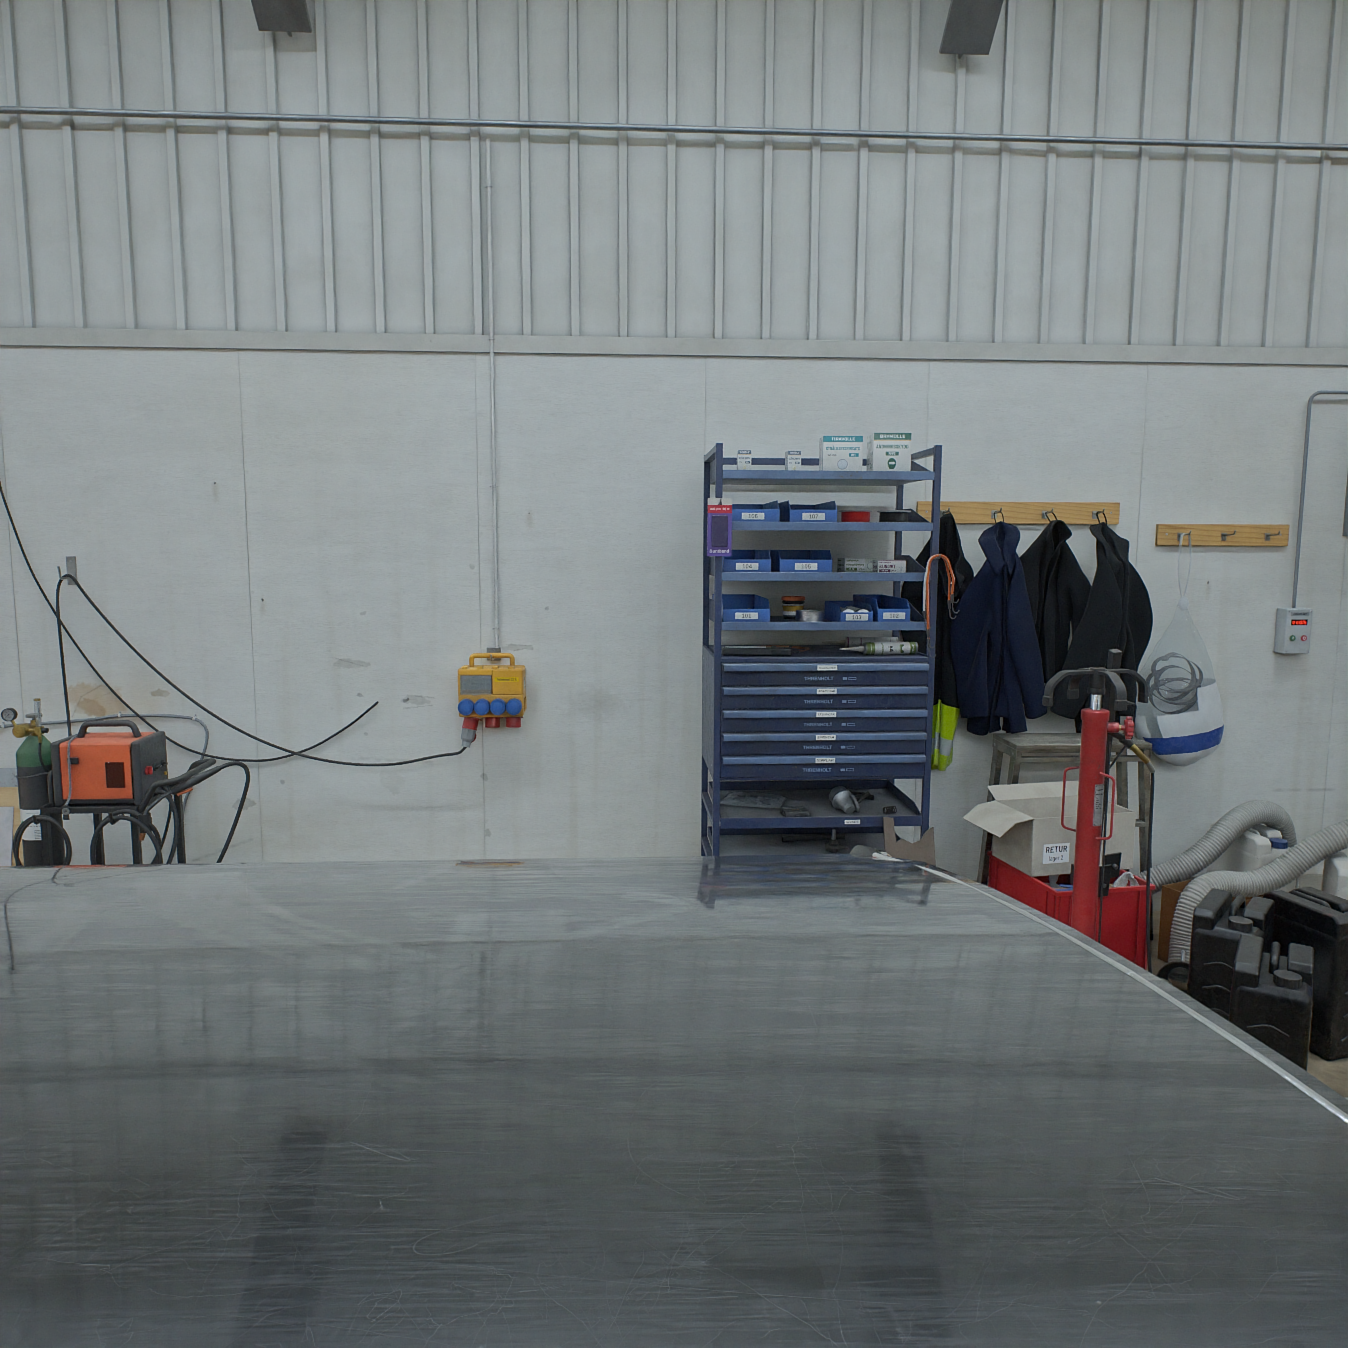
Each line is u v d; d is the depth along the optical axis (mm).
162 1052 511
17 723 4249
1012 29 4147
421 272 4142
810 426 4295
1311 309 4365
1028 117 4211
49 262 4053
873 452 3864
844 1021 565
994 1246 381
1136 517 4427
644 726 4410
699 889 812
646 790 4446
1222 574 4482
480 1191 404
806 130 4097
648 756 4428
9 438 4108
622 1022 556
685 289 4213
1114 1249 382
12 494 4136
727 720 3834
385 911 741
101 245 4057
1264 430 4414
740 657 3834
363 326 4154
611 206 4155
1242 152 4280
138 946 659
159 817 4333
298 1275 356
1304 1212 409
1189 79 4228
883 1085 496
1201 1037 560
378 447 4199
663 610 4353
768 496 4320
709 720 4008
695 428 4267
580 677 4367
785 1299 351
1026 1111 477
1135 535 4437
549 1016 561
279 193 4058
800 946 679
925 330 4292
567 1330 334
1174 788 4591
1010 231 4263
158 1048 515
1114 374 4345
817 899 789
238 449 4167
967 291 4283
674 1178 416
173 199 4035
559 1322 337
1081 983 629
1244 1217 404
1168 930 4064
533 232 4149
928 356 4277
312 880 838
